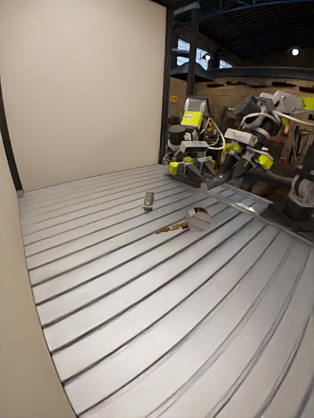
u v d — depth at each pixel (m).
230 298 0.329
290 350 0.226
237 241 0.489
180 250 0.457
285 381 0.185
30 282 0.339
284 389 0.175
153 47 0.803
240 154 0.468
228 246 0.470
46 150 0.727
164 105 0.989
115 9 0.601
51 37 0.528
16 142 0.634
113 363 0.224
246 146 0.428
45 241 0.459
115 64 0.738
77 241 0.468
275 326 0.278
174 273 0.386
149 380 0.206
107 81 0.756
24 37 0.471
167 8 0.718
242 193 0.779
